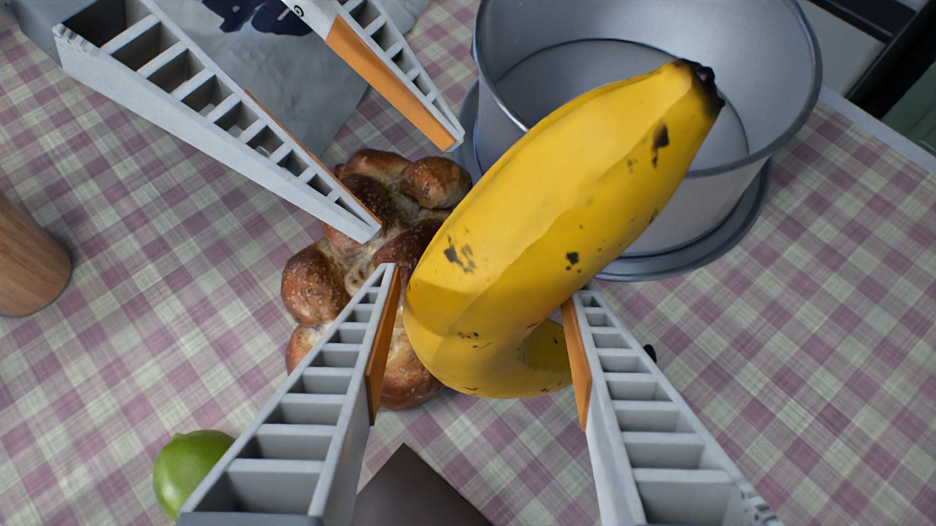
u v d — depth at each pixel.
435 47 0.612
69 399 0.449
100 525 0.409
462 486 0.417
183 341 0.469
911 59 1.140
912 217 0.513
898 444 0.427
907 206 0.518
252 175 0.156
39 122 0.573
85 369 0.460
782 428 0.433
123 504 0.415
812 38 0.440
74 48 0.135
